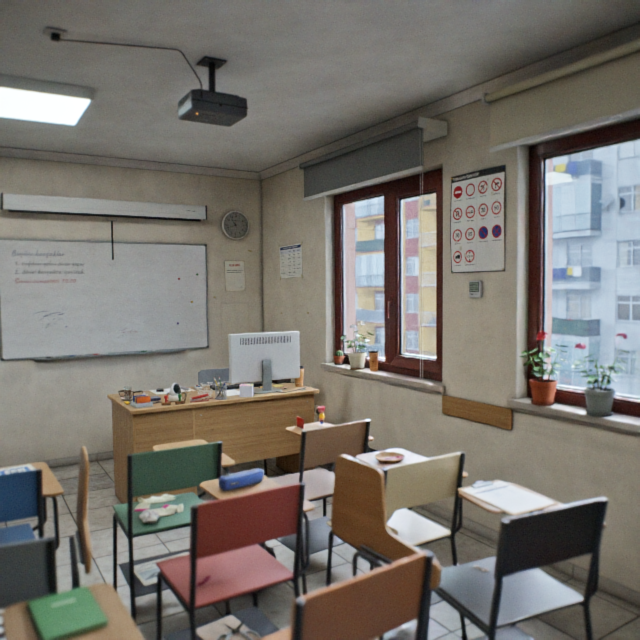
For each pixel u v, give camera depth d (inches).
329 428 114.90
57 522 92.16
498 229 130.69
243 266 229.08
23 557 62.25
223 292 225.28
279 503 80.02
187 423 154.08
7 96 126.94
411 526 101.12
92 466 196.47
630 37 101.99
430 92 136.47
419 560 58.67
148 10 94.35
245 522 77.60
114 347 203.96
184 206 209.75
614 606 105.92
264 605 108.64
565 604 74.87
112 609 57.52
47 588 64.08
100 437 203.29
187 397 162.51
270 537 80.37
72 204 189.77
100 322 201.08
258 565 87.13
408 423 160.41
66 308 195.02
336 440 116.58
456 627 100.62
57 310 193.55
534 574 83.09
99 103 141.40
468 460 141.61
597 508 73.35
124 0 90.79
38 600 58.18
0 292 184.25
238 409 161.69
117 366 205.36
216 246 222.91
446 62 118.07
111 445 205.40
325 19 98.68
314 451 113.89
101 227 200.36
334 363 189.91
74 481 180.77
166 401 151.57
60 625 53.76
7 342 185.97
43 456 193.66
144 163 205.72
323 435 114.38
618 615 102.88
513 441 129.64
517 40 107.21
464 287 140.65
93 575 120.17
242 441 162.76
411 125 141.24
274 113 152.12
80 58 113.44
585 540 73.77
